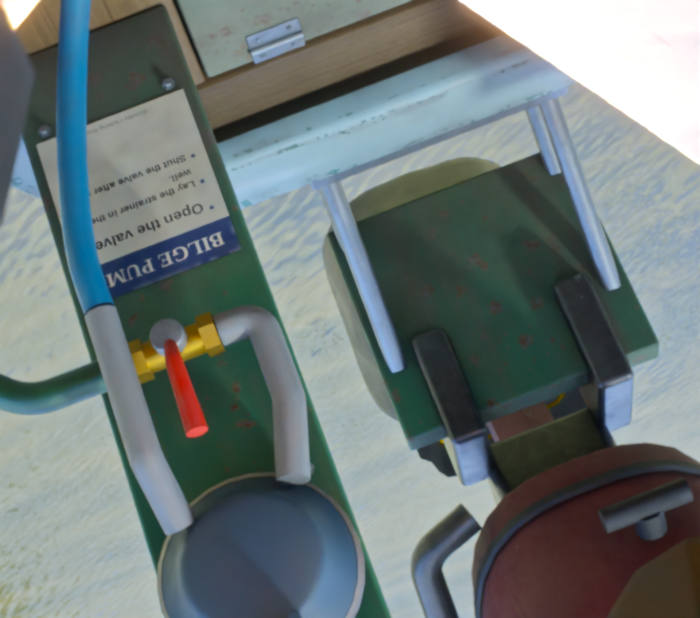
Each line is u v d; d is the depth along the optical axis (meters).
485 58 1.573
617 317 1.714
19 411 1.214
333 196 1.685
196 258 1.294
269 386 1.188
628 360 1.707
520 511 1.553
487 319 1.735
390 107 1.573
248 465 1.219
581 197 1.703
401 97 1.572
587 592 1.442
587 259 1.745
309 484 1.175
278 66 1.539
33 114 1.374
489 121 1.675
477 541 1.603
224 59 1.504
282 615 1.108
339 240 1.790
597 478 1.528
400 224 1.796
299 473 1.153
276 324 1.207
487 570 1.553
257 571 1.120
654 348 1.701
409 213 1.800
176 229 1.307
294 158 1.590
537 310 1.731
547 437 1.775
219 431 1.233
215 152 1.332
